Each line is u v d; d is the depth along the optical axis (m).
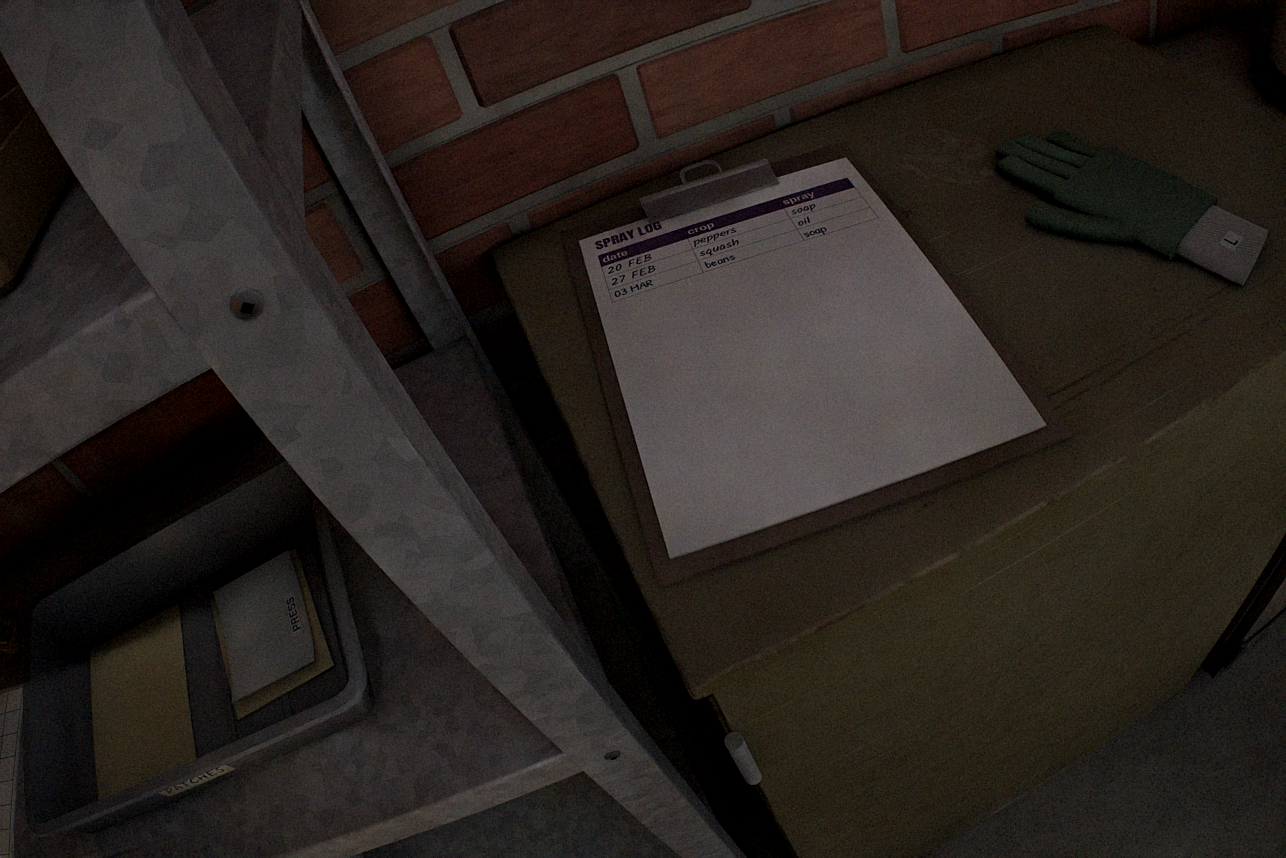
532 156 0.629
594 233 0.637
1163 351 0.446
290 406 0.231
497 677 0.360
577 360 0.555
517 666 0.359
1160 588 0.622
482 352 0.697
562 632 0.387
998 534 0.405
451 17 0.535
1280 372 0.450
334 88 0.522
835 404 0.475
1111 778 1.072
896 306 0.513
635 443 0.492
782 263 0.563
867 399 0.472
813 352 0.504
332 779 0.458
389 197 0.593
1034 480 0.416
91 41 0.145
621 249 0.614
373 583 0.550
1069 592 0.520
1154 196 0.512
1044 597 0.505
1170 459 0.451
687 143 0.674
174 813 0.457
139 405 0.214
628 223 0.635
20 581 0.642
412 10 0.520
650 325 0.553
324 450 0.246
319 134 0.540
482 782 0.440
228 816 0.451
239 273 0.199
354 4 0.501
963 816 0.933
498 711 0.469
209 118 0.173
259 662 0.518
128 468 0.661
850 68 0.672
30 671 0.500
